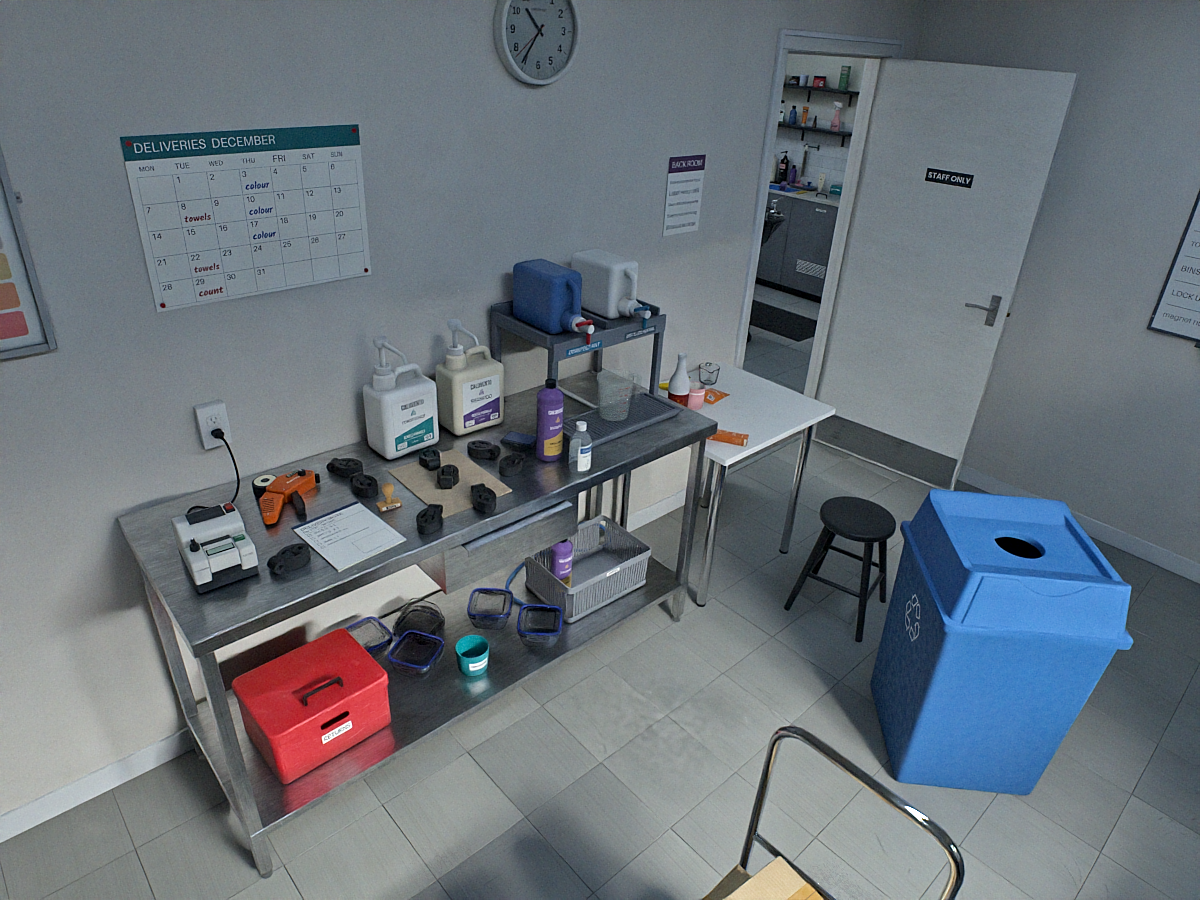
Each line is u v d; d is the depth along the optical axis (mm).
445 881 2066
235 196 1873
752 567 3387
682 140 2849
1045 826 2288
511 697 2662
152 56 1644
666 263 3053
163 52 1655
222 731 1758
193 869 2050
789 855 2180
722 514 3754
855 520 2945
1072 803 2363
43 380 1742
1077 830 2278
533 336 2378
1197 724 2667
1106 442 3558
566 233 2645
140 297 1817
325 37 1873
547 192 2522
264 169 1895
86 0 1527
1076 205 3369
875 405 4145
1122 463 3531
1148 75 3030
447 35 2082
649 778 2395
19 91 1511
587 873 2108
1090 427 3593
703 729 2577
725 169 3076
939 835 1321
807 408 3133
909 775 2377
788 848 2200
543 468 2290
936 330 3786
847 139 6596
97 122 1623
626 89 2577
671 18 2588
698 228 3103
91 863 2043
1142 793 2402
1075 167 3328
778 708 2673
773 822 2274
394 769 2377
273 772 2106
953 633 2073
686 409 2698
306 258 2057
